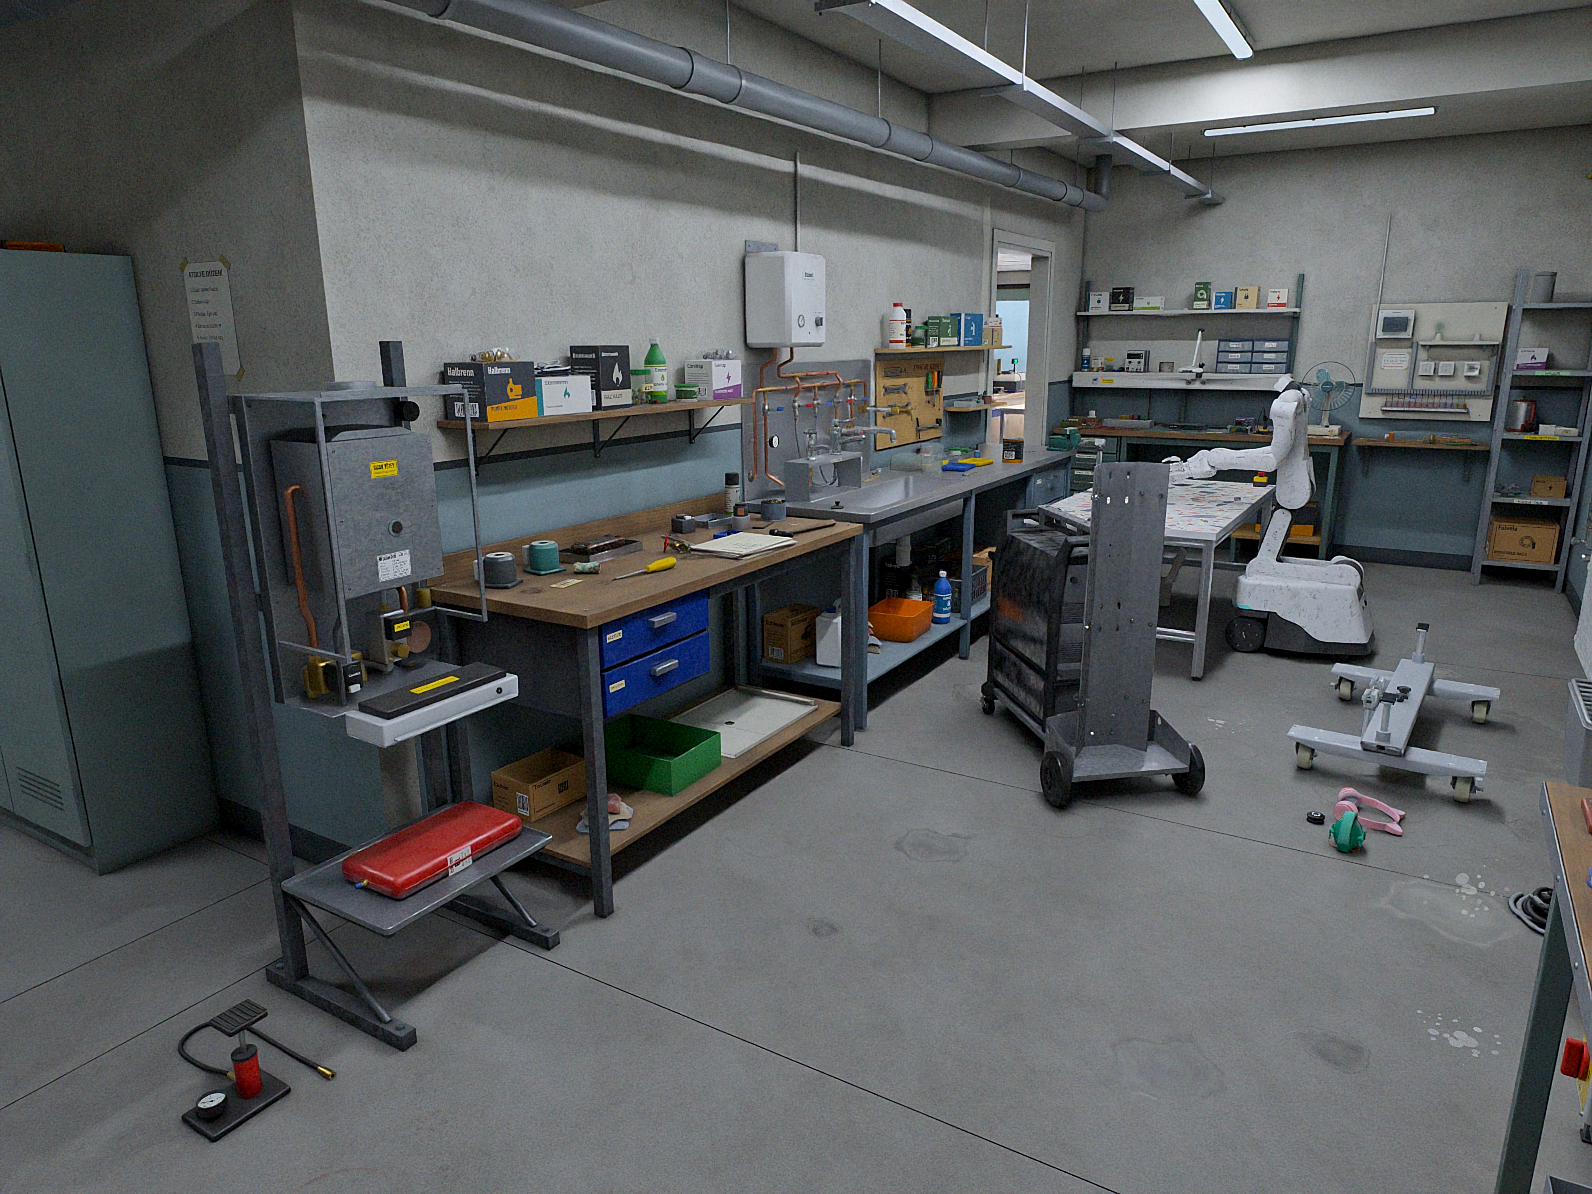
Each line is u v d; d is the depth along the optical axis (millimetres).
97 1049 2341
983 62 3430
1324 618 4954
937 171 5438
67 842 3203
